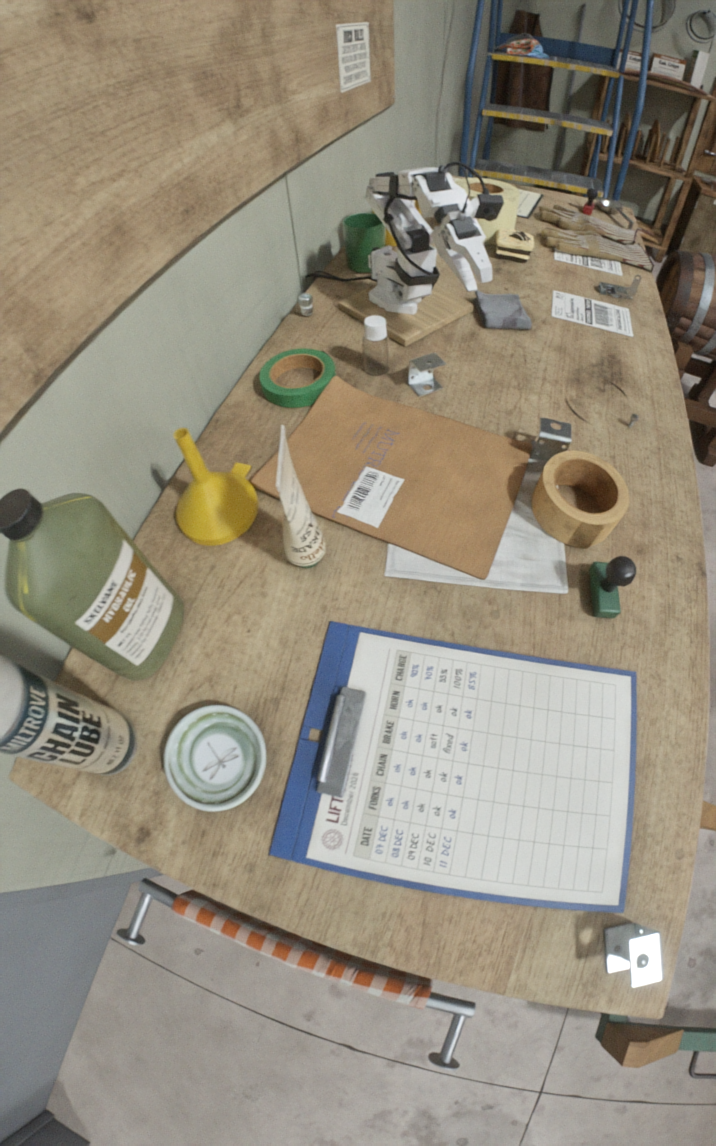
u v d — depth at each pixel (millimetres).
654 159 2117
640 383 638
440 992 893
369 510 534
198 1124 711
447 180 514
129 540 376
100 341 438
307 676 447
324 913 336
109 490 521
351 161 874
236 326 683
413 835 363
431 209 518
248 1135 699
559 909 321
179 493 573
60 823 535
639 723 396
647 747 384
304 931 329
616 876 326
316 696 433
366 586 492
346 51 640
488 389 638
